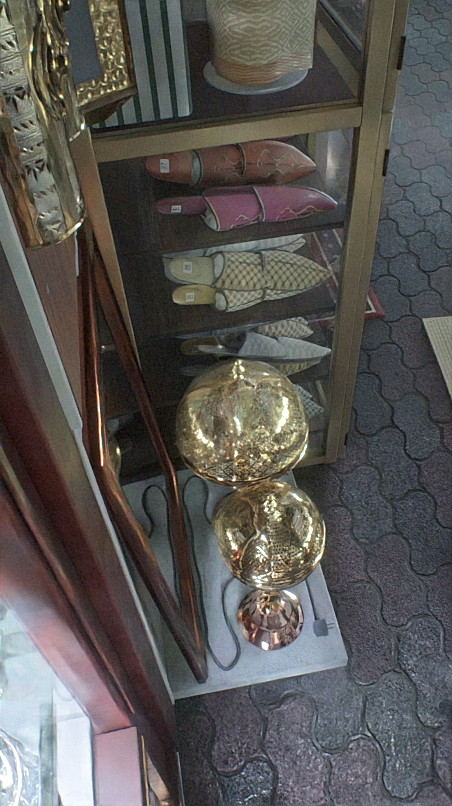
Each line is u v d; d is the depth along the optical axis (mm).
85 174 1083
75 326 713
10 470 463
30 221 486
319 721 1414
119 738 866
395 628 1538
